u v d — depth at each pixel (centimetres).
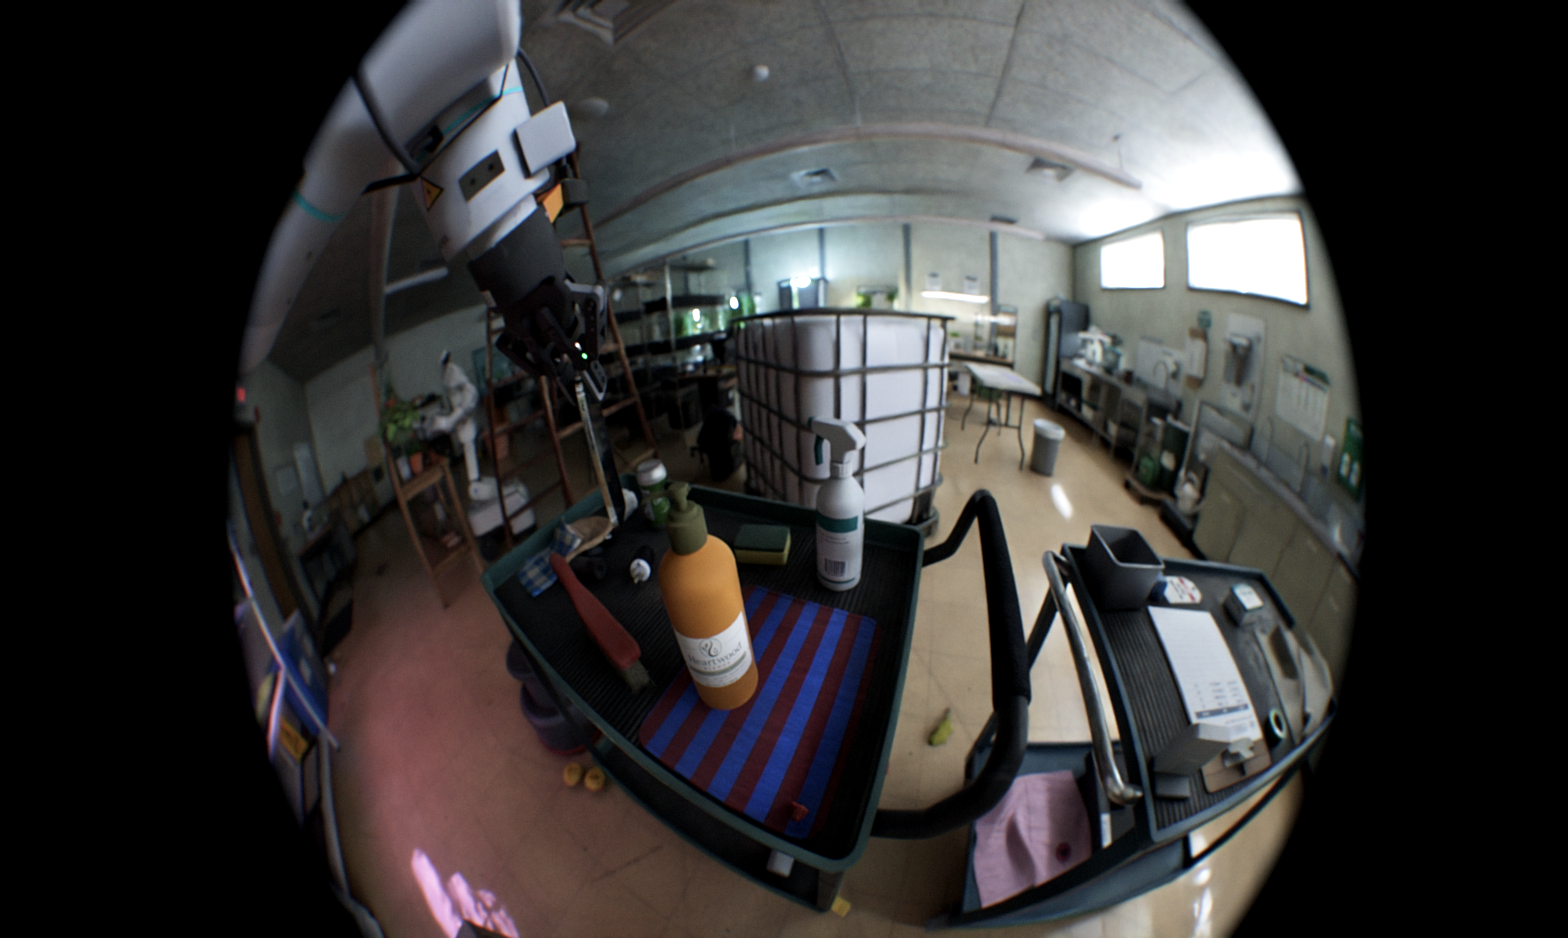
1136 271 235.0
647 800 70.0
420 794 44.5
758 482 230.2
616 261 619.3
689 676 38.5
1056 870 38.4
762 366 180.3
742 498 70.6
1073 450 327.0
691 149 243.6
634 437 428.3
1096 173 122.7
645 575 53.7
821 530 48.3
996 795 14.3
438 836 36.8
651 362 860.5
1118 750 50.5
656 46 94.4
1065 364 426.1
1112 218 225.4
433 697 86.8
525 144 9.5
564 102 108.4
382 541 209.6
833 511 45.7
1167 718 18.7
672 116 178.4
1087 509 213.9
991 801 14.3
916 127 166.2
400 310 217.3
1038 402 542.9
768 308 693.6
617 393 387.2
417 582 158.4
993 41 75.8
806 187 387.8
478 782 66.0
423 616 130.2
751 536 59.1
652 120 175.6
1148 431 255.8
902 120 201.2
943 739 97.6
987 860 48.8
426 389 379.4
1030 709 98.9
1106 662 28.6
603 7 48.3
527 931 30.4
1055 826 48.5
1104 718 20.7
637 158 230.9
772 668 39.6
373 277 78.7
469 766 69.4
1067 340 431.8
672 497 27.1
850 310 124.8
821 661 40.2
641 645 42.7
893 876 63.1
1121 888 22.8
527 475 347.8
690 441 389.9
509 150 9.1
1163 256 165.4
